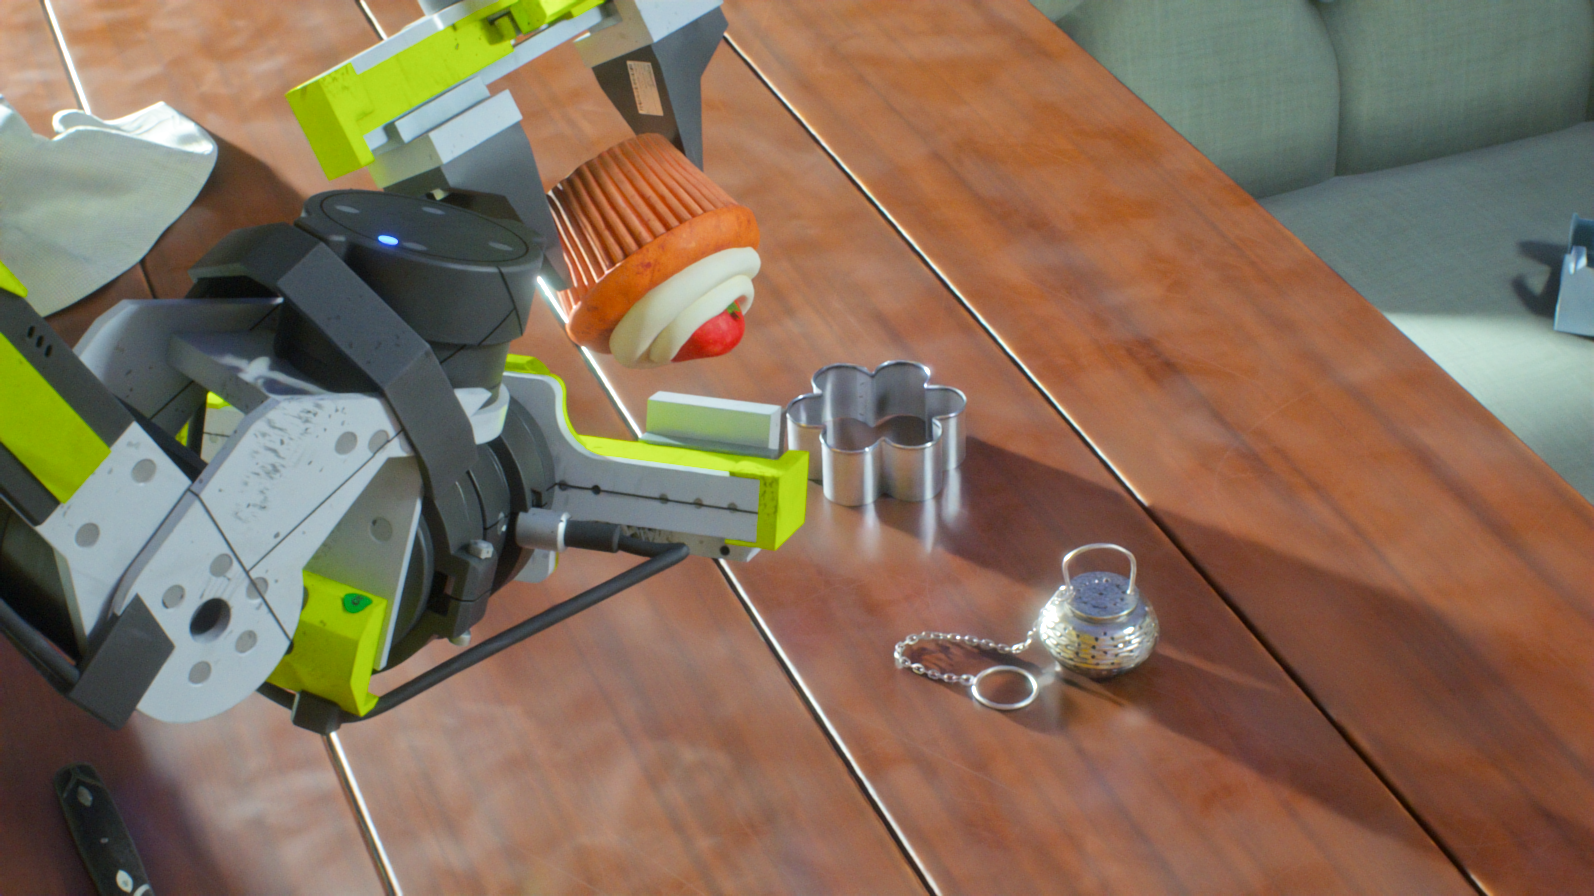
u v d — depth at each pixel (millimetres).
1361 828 905
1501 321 1780
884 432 1111
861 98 1356
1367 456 1085
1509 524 1043
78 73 1419
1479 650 980
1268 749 940
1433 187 1941
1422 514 1051
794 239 1242
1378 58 1955
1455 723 947
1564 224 1887
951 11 1437
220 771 949
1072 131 1321
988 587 1023
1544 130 2040
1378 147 1989
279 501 654
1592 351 1745
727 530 783
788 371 1151
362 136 893
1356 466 1079
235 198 1296
